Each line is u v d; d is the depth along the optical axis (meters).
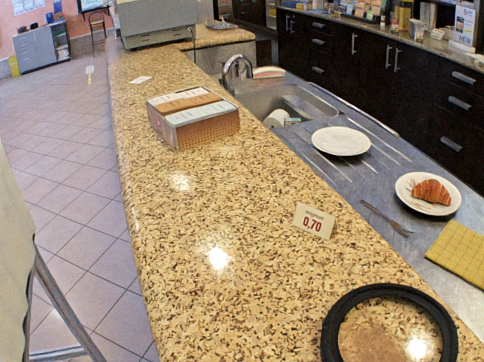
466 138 1.854
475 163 1.827
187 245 0.419
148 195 0.508
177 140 0.594
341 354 0.286
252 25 6.958
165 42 1.448
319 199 0.481
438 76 1.936
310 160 0.870
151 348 1.435
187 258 0.401
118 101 0.855
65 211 2.301
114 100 0.868
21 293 0.675
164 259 0.400
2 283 0.598
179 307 0.343
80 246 2.002
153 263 0.395
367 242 0.405
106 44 1.623
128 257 1.924
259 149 0.603
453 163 2.006
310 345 0.299
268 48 1.560
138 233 0.442
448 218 0.660
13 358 0.526
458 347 0.258
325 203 0.473
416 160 0.854
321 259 0.389
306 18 3.170
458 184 0.756
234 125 0.642
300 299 0.345
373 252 0.391
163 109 0.630
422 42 2.031
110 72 1.118
